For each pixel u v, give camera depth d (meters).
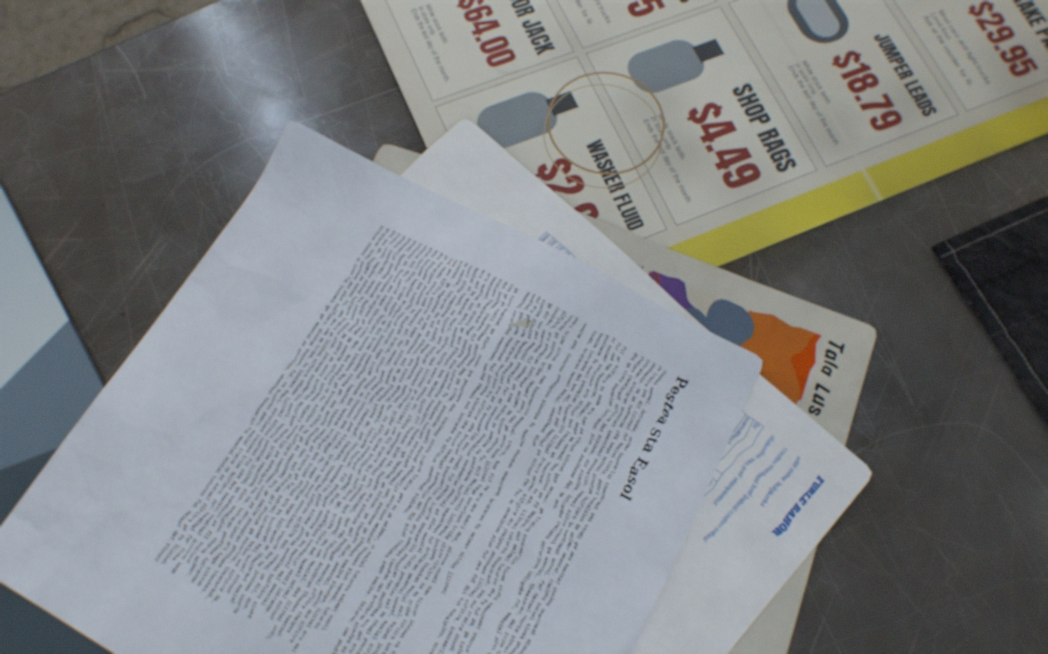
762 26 0.617
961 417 0.529
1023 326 0.546
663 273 0.555
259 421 0.518
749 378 0.533
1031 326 0.545
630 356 0.532
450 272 0.543
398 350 0.531
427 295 0.540
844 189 0.579
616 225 0.564
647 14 0.619
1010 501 0.512
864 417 0.528
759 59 0.608
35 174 0.574
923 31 0.619
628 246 0.558
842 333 0.546
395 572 0.490
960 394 0.534
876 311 0.552
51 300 0.541
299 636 0.477
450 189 0.567
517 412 0.516
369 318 0.540
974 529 0.506
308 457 0.511
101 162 0.578
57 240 0.558
